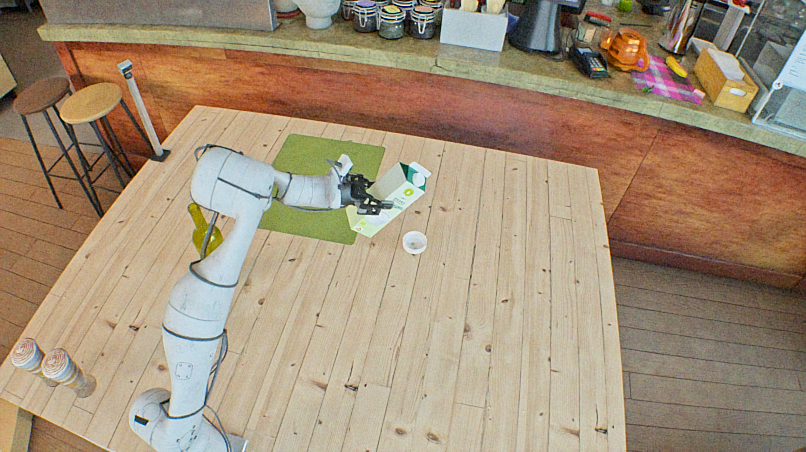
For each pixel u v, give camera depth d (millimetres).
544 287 1232
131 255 1218
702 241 2096
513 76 1603
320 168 1505
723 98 1533
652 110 1571
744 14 2988
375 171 1509
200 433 718
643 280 2204
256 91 1968
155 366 1003
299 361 1048
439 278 1235
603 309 1190
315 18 1698
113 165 1916
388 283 1215
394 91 1835
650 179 1889
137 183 1417
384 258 1271
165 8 1695
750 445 1604
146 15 1733
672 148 1742
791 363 1872
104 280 1153
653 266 2270
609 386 1038
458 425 966
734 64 1579
